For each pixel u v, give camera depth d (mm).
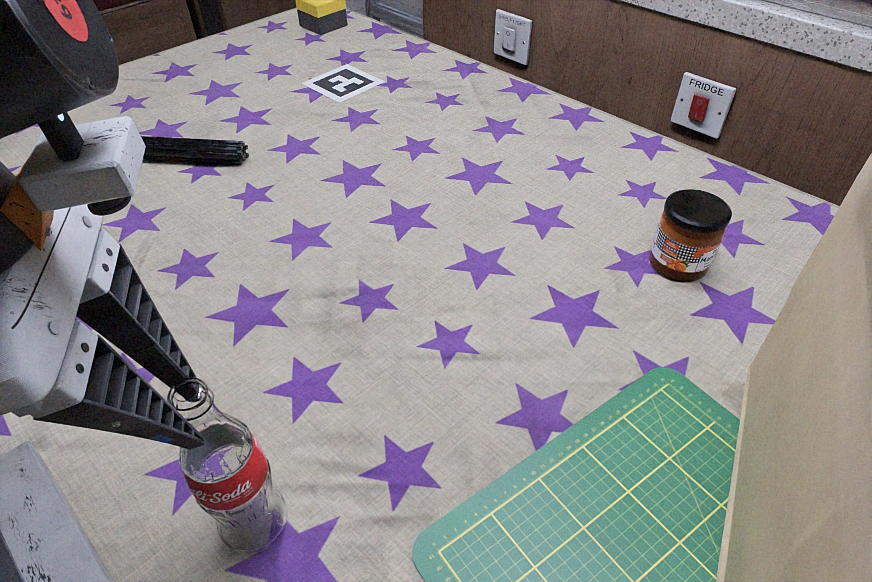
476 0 1206
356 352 587
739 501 451
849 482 277
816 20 815
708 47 929
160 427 311
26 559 433
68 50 191
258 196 774
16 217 233
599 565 439
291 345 595
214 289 653
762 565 349
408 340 598
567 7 1068
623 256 683
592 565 439
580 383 558
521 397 547
